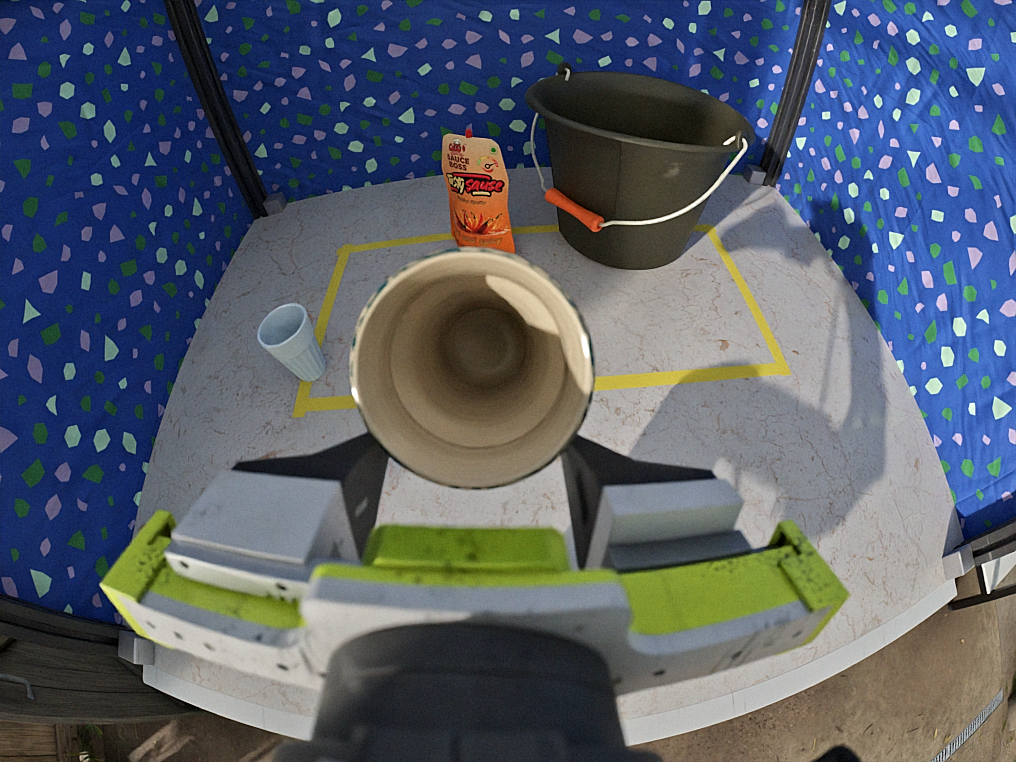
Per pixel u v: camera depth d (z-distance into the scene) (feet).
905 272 1.408
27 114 0.507
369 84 1.922
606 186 1.518
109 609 0.953
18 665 0.782
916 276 1.333
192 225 1.796
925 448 1.275
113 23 0.732
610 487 0.323
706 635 0.219
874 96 1.231
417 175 2.527
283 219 2.424
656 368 1.609
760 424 1.439
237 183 2.193
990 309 0.876
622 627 0.188
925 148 1.032
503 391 0.675
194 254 1.845
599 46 1.806
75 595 0.796
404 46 1.749
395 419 0.462
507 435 0.547
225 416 1.570
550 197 1.751
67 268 0.940
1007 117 0.474
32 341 0.780
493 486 0.434
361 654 0.164
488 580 0.194
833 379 1.530
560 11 1.623
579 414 0.420
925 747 1.464
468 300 0.593
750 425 1.441
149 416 1.481
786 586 0.247
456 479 0.438
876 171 1.436
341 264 2.070
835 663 0.889
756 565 0.274
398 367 0.532
